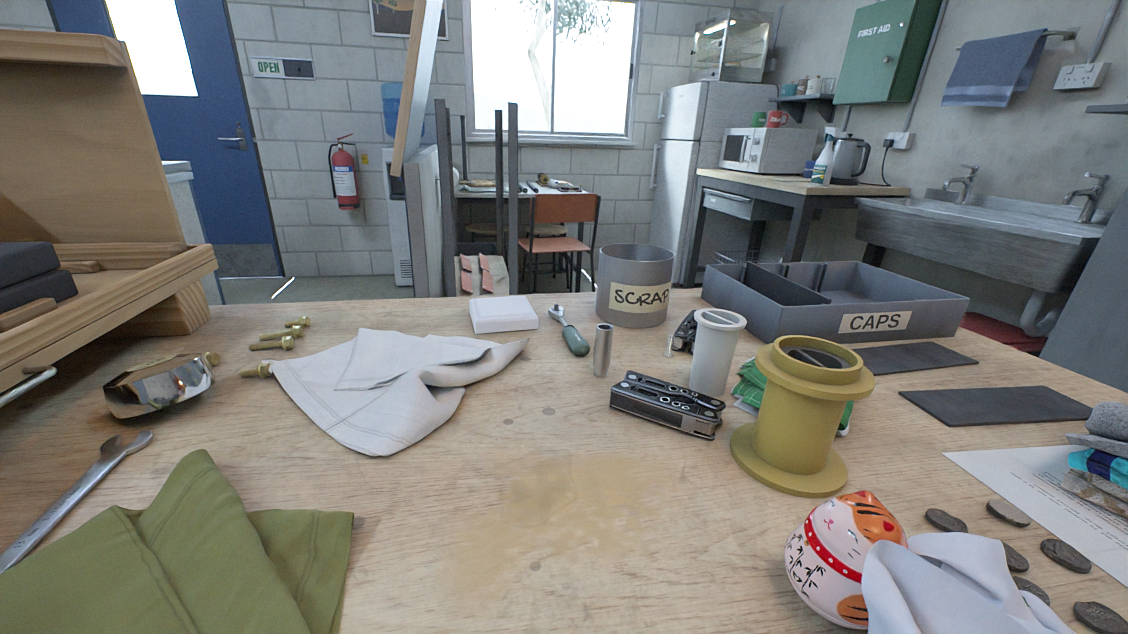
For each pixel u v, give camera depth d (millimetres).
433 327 627
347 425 409
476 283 1931
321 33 2916
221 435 398
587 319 670
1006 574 236
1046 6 1710
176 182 1794
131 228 595
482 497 340
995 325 1749
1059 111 1687
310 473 358
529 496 341
